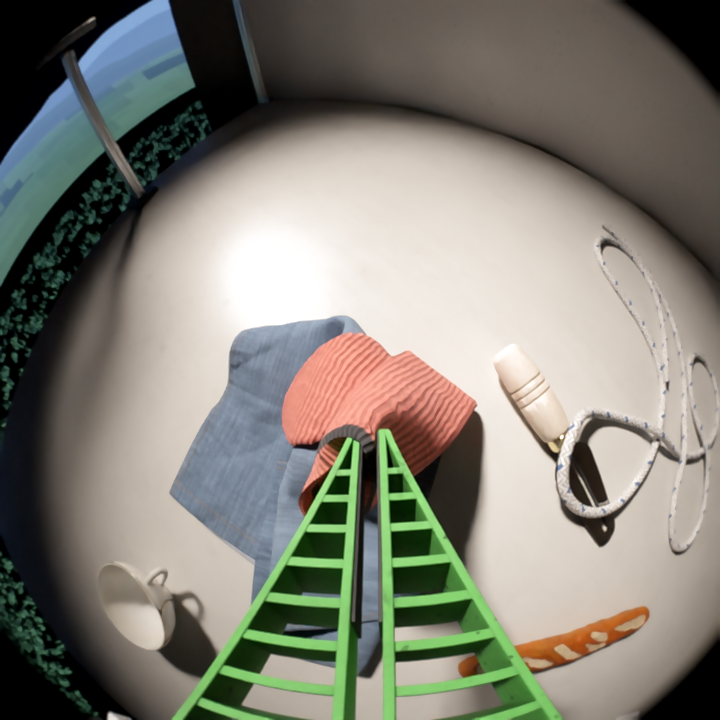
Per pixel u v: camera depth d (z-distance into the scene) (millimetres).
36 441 262
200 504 236
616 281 295
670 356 263
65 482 241
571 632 156
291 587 67
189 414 272
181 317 315
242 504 235
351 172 394
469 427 255
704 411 227
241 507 234
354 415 124
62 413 278
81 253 1798
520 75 306
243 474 245
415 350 284
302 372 242
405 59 380
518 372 235
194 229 373
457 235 336
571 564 197
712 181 171
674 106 125
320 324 270
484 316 294
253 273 329
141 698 113
